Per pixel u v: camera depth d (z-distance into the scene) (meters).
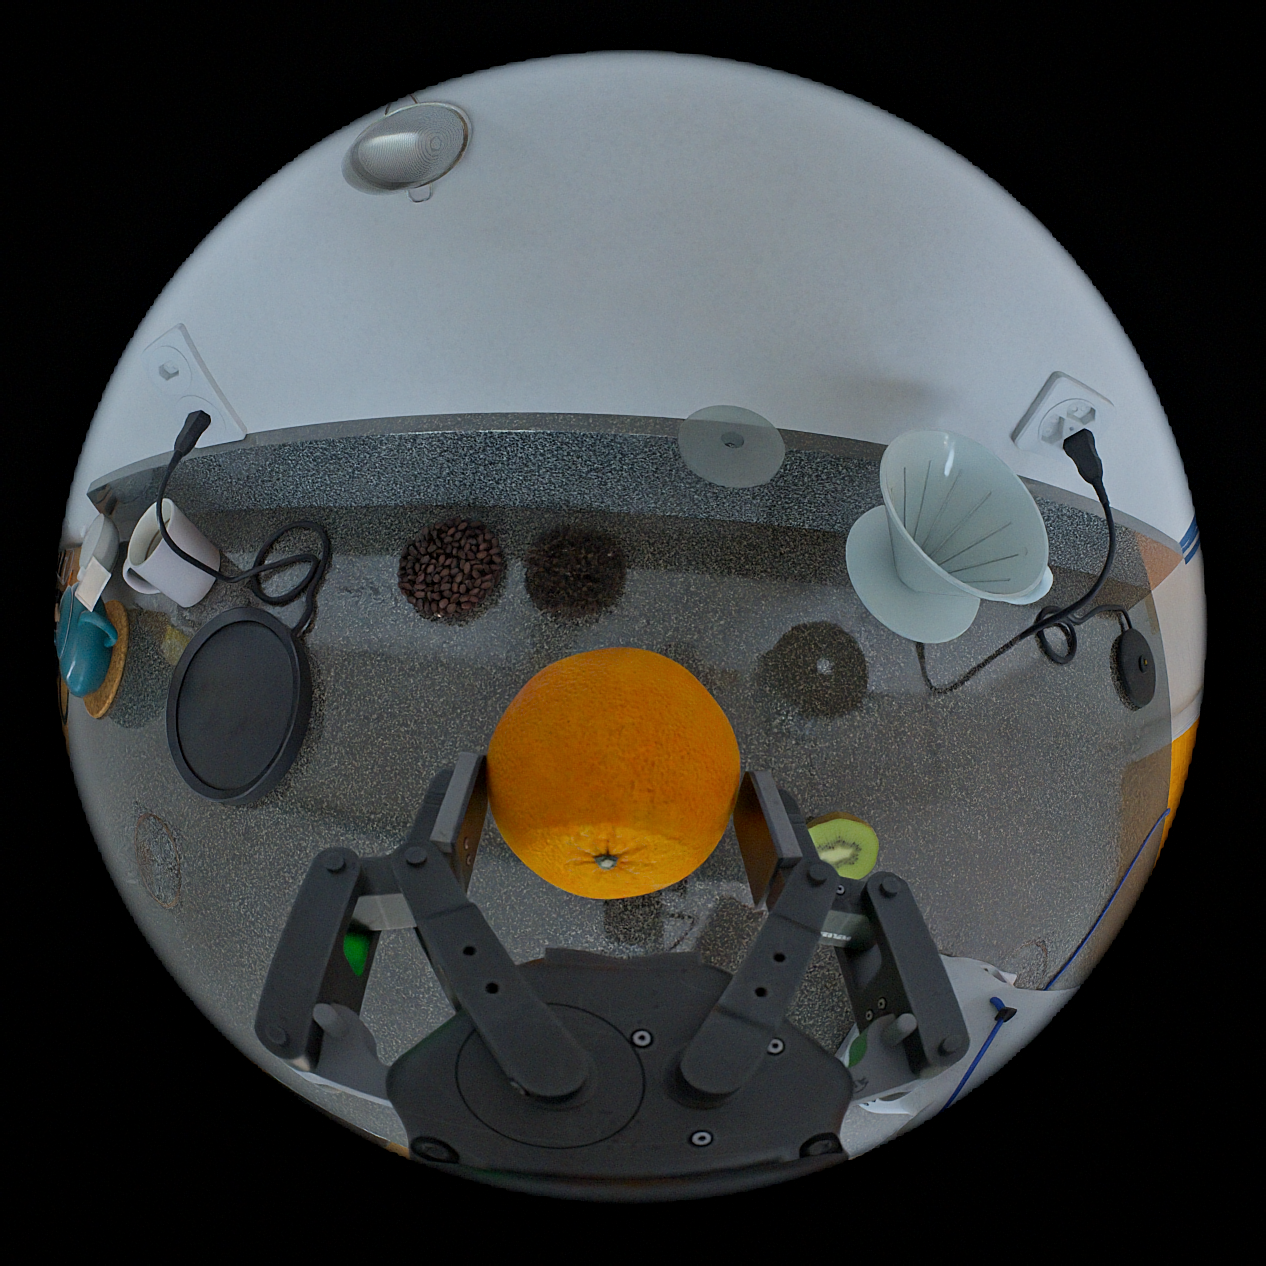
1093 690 0.382
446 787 0.133
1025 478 0.357
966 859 0.331
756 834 0.134
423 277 0.259
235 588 0.430
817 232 0.216
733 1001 0.075
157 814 0.334
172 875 0.311
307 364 0.317
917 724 0.377
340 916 0.084
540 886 0.334
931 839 0.340
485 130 0.165
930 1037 0.065
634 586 0.426
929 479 0.288
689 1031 0.074
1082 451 0.279
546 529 0.448
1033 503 0.249
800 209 0.204
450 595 0.406
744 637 0.408
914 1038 0.068
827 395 0.329
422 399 0.360
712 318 0.284
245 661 0.382
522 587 0.426
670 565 0.433
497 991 0.076
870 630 0.409
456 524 0.431
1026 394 0.279
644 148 0.181
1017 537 0.258
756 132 0.163
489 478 0.420
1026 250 0.170
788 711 0.384
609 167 0.194
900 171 0.160
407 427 0.371
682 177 0.197
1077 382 0.244
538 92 0.142
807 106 0.135
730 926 0.322
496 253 0.246
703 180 0.197
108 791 0.332
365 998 0.291
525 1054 0.060
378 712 0.383
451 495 0.445
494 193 0.207
